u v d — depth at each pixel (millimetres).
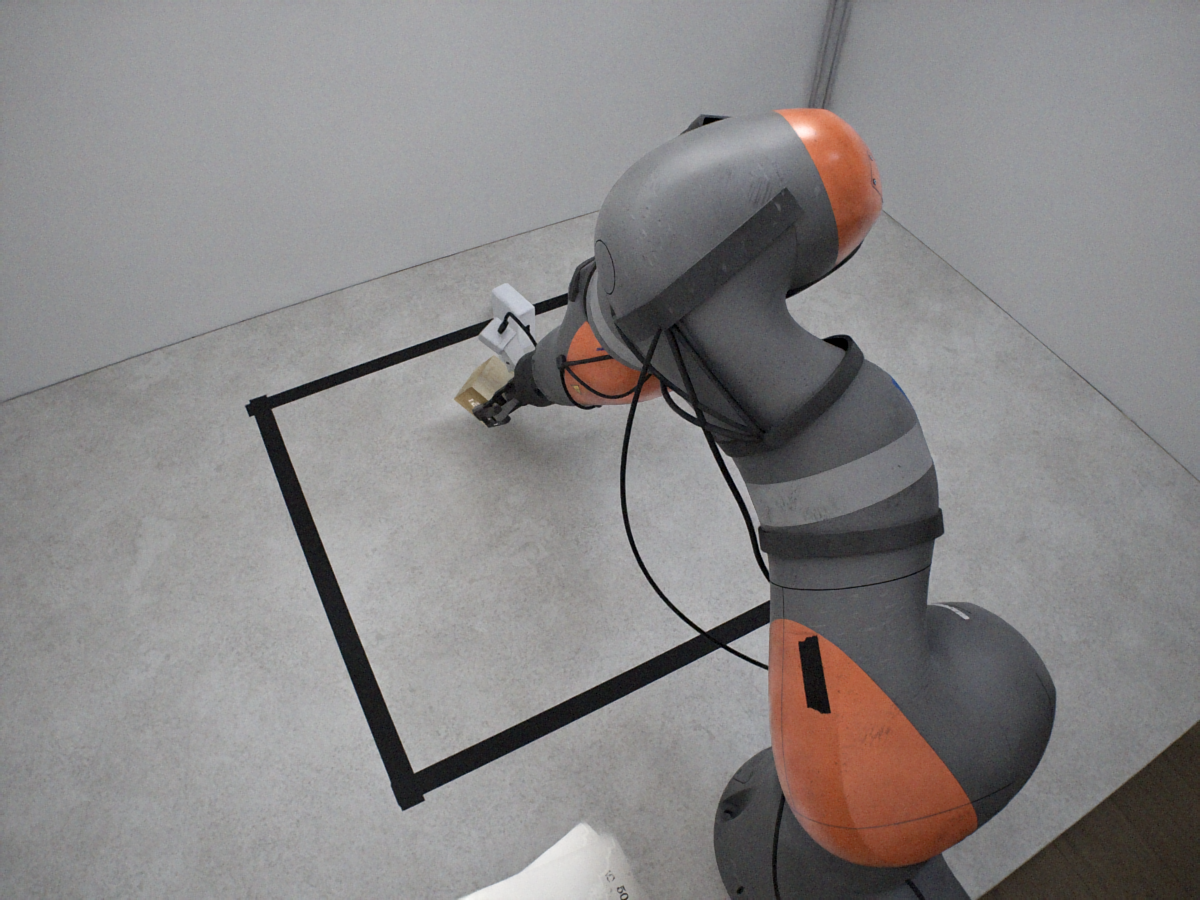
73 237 1214
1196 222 1161
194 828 935
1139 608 1152
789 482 593
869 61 1613
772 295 571
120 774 969
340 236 1449
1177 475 1309
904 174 1646
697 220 548
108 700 1026
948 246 1614
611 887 912
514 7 1310
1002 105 1386
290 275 1453
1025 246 1453
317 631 1099
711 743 1021
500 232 1616
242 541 1182
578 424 1338
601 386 953
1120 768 1005
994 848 945
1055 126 1312
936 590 1165
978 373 1440
